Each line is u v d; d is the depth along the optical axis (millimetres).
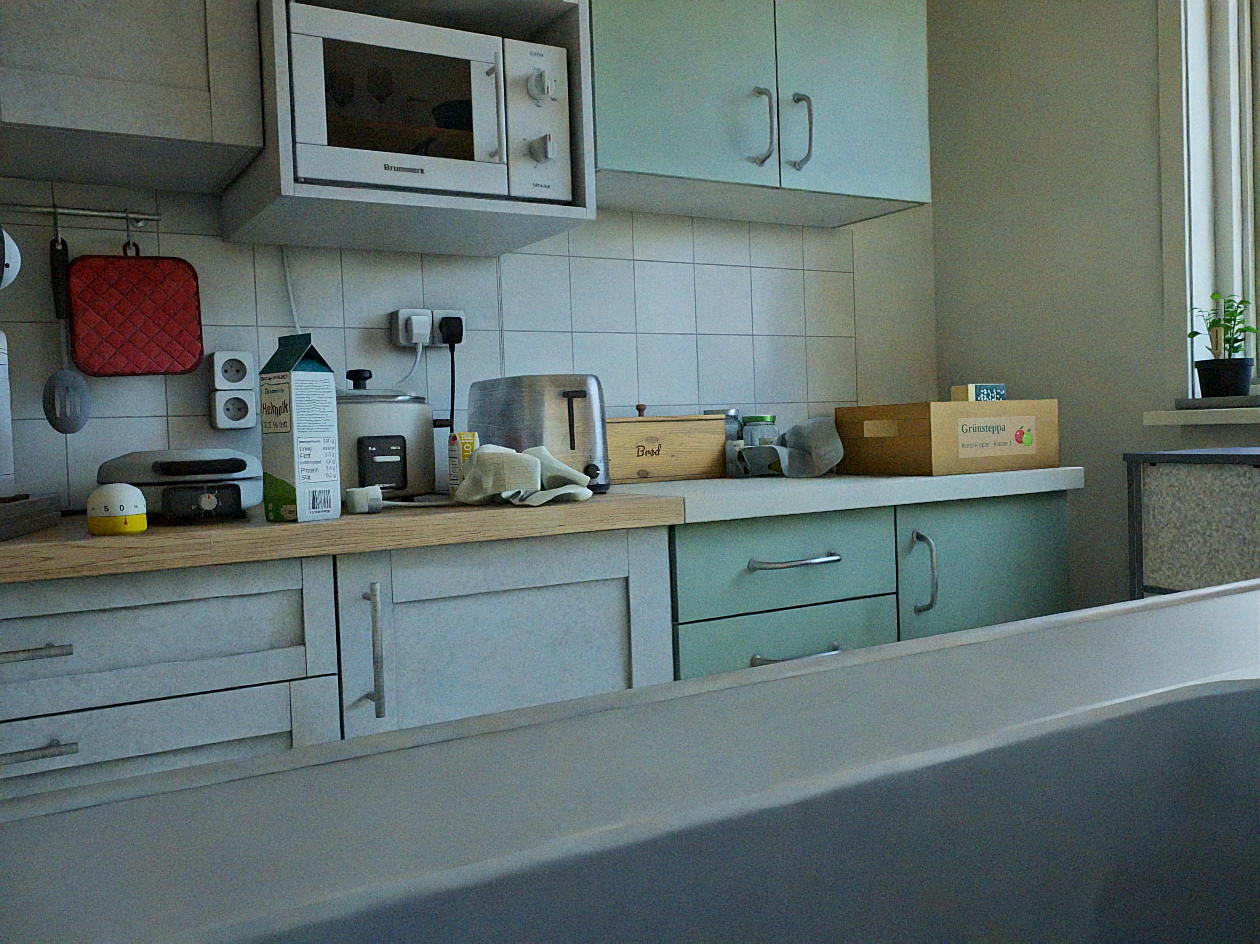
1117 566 2354
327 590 1392
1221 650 447
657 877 275
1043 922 348
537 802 292
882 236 2661
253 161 1663
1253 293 2198
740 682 416
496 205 1704
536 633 1553
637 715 378
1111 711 370
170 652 1305
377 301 2012
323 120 1586
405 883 244
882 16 2248
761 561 1747
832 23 2180
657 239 2321
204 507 1384
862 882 309
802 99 2114
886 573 1886
